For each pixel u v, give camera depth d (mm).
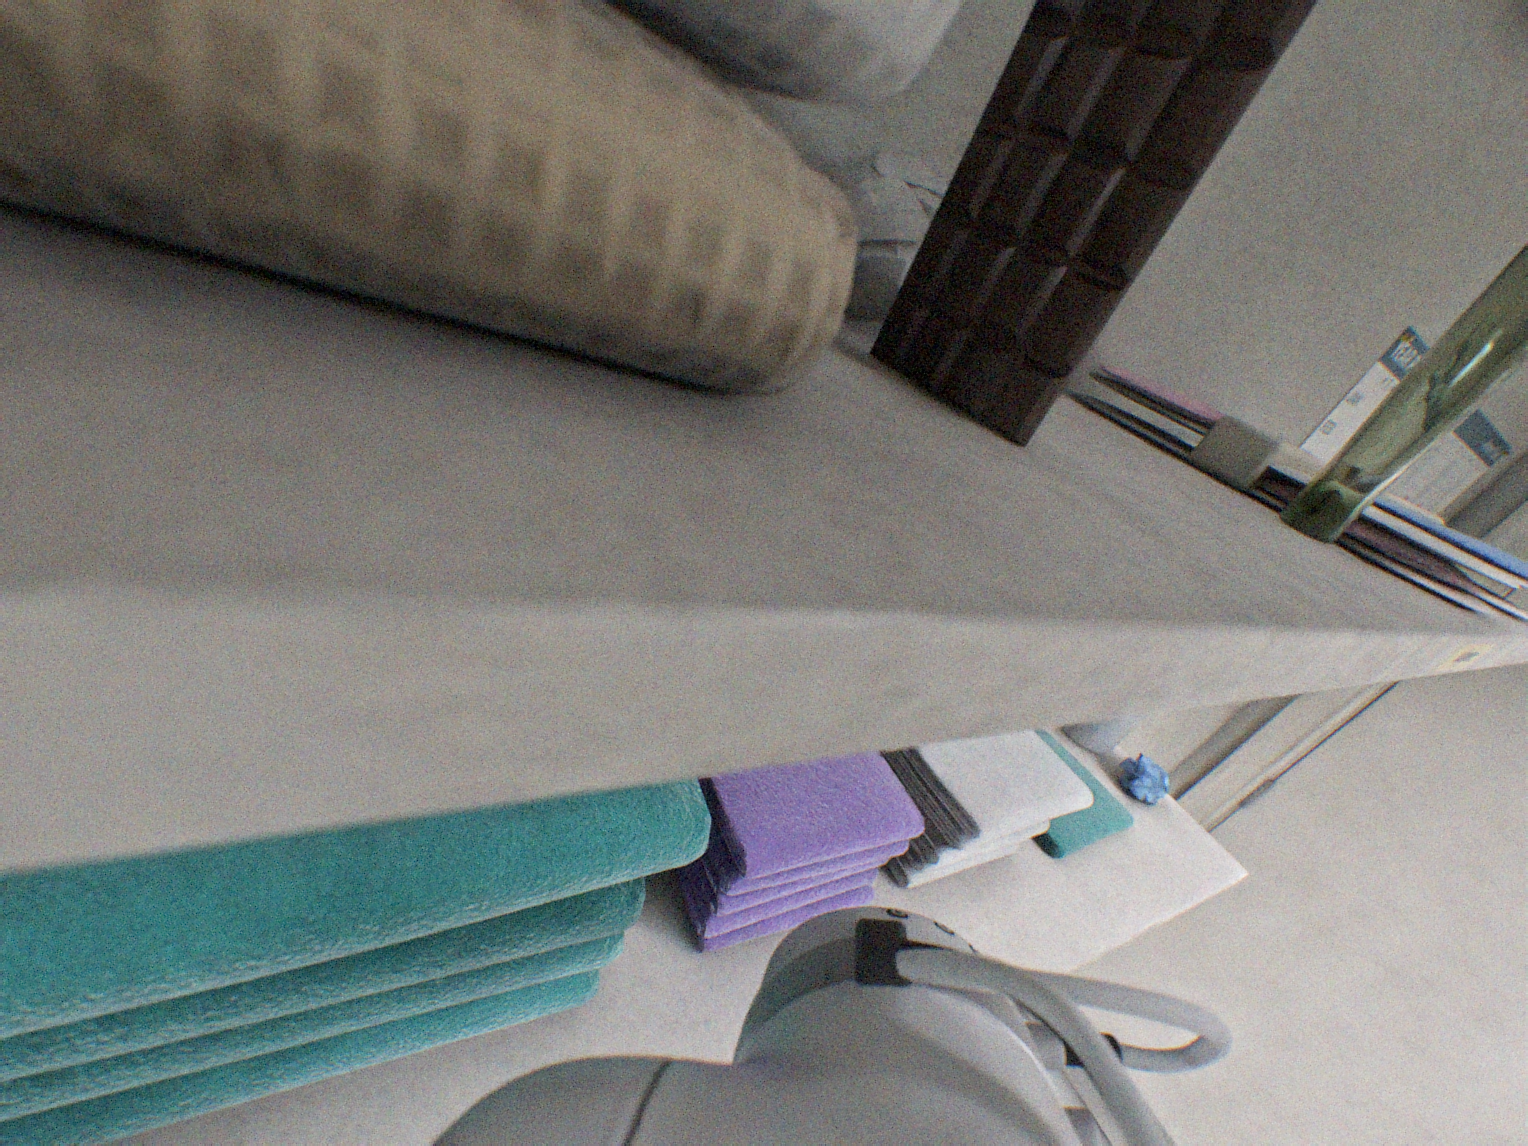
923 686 79
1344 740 1392
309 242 66
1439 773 1271
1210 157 151
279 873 175
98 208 61
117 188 59
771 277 85
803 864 348
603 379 92
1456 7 442
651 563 57
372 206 64
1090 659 97
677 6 80
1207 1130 1581
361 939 185
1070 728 749
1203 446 382
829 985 140
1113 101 162
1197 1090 1602
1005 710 95
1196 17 148
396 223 66
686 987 358
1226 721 1571
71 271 59
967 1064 113
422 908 193
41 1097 194
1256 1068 1502
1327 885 1407
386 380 65
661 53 75
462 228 68
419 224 67
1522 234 676
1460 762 1248
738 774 370
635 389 94
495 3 62
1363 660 189
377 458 53
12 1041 169
